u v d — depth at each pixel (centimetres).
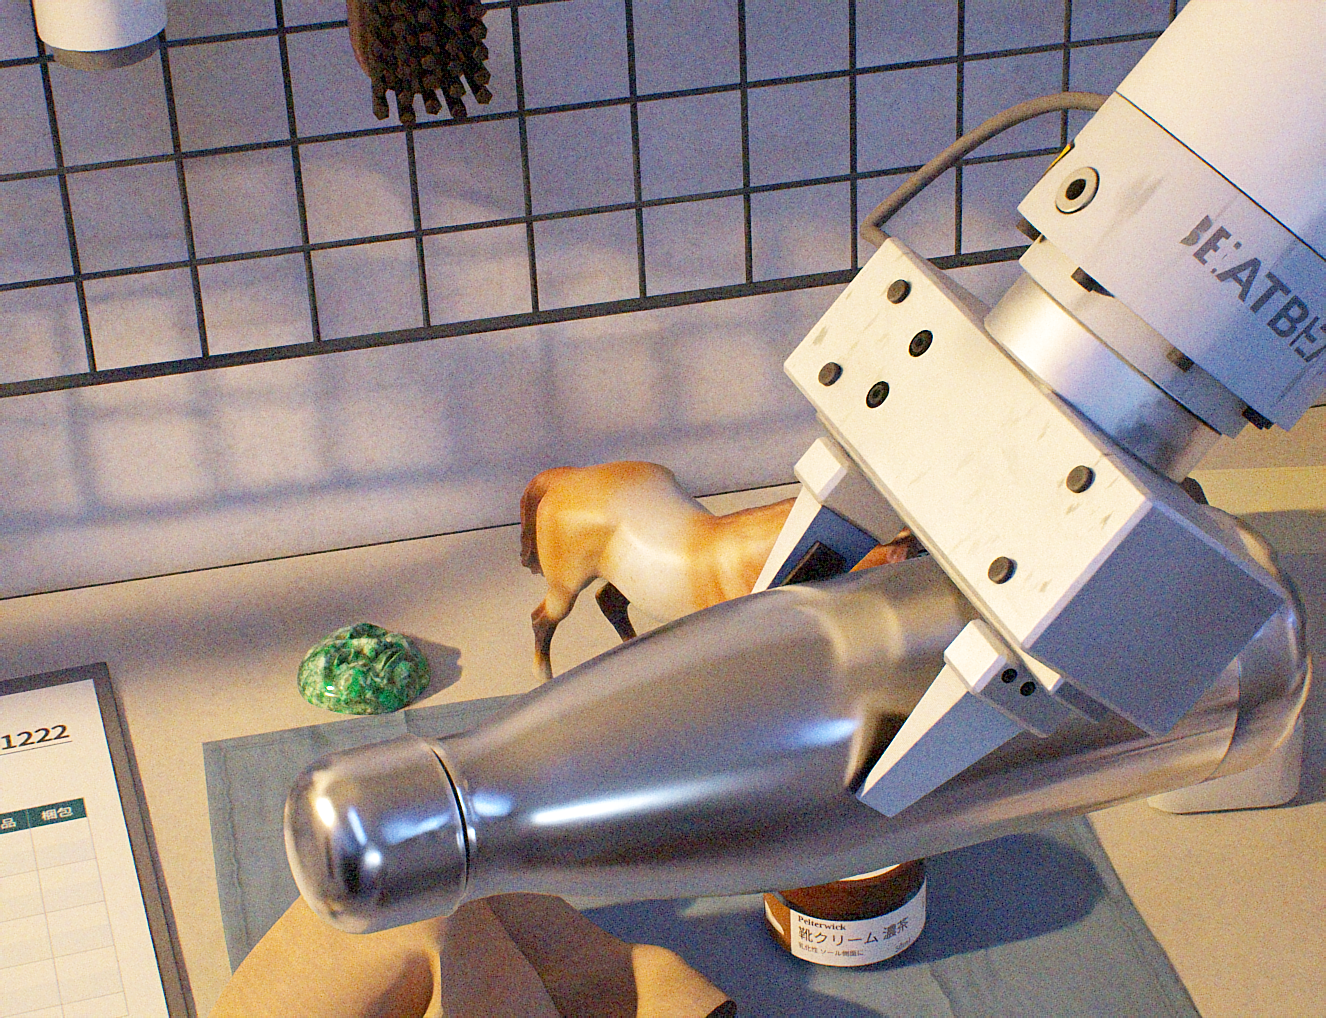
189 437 137.5
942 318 68.3
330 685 129.1
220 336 135.2
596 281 137.8
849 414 69.2
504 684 130.6
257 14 127.7
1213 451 145.1
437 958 102.8
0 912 117.9
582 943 114.5
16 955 115.6
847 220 138.9
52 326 133.2
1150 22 137.0
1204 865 117.9
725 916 116.3
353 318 136.1
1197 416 65.1
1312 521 139.1
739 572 115.8
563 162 134.3
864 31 134.2
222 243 132.8
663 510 118.9
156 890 118.8
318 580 138.5
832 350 70.9
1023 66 136.8
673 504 119.2
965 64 136.1
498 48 130.8
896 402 68.1
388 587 137.8
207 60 128.3
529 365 139.3
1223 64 63.0
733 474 144.8
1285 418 65.0
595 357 139.9
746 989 112.5
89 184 130.1
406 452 140.3
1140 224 63.1
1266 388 63.9
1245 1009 110.5
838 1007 111.4
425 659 131.0
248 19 127.7
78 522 138.6
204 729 128.7
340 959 104.1
